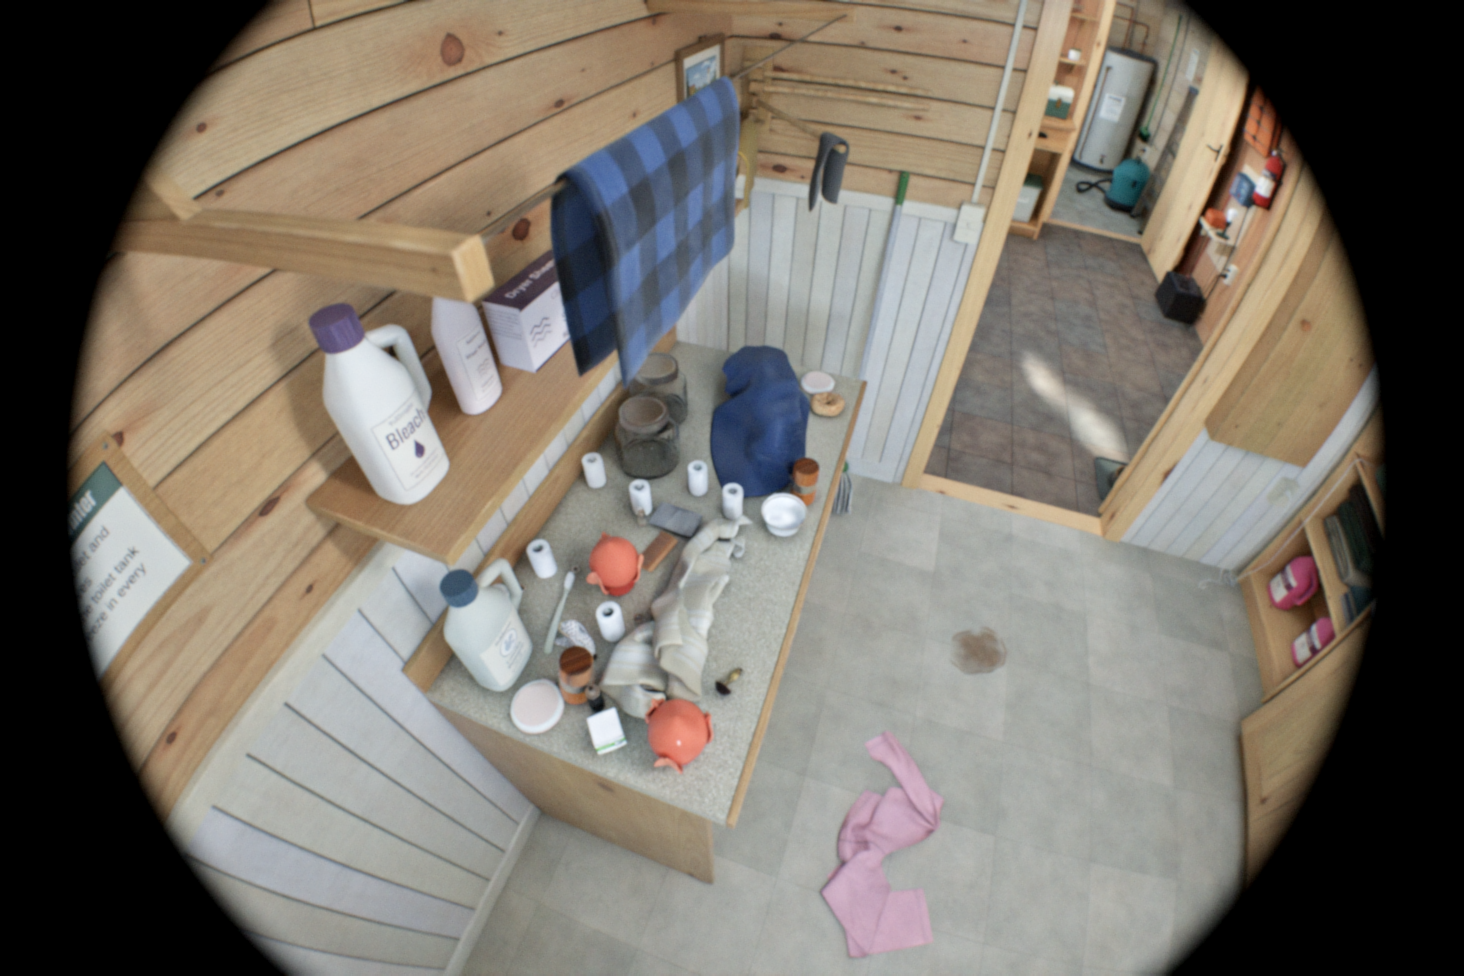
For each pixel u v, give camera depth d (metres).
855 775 1.757
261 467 0.625
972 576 2.266
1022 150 1.533
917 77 1.512
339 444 0.730
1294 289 1.436
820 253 1.986
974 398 3.033
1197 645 2.037
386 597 0.882
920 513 2.487
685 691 0.997
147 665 0.520
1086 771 1.742
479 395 0.788
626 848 1.586
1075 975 1.344
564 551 1.229
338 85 0.578
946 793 1.715
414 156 0.716
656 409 1.315
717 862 1.588
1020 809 1.673
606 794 1.056
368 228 0.291
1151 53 5.084
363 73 0.602
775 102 1.688
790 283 2.105
